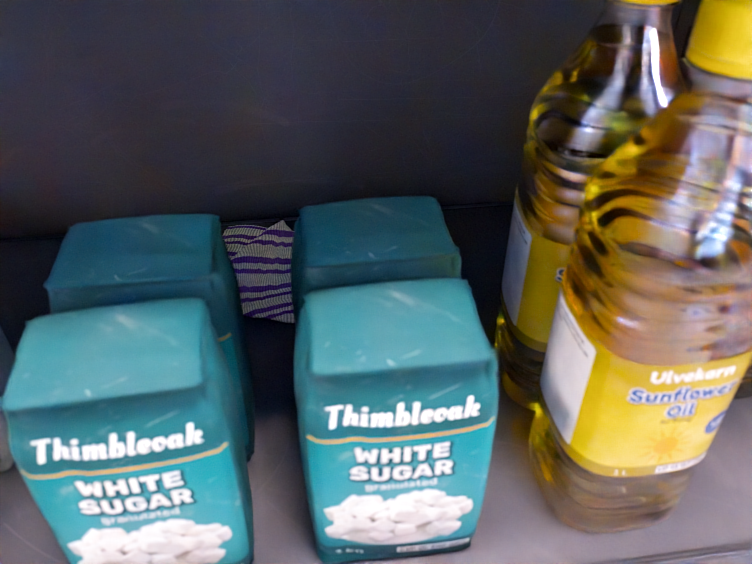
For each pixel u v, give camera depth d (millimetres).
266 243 532
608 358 307
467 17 540
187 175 588
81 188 581
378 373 287
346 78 556
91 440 279
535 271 388
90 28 505
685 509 396
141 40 515
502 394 464
